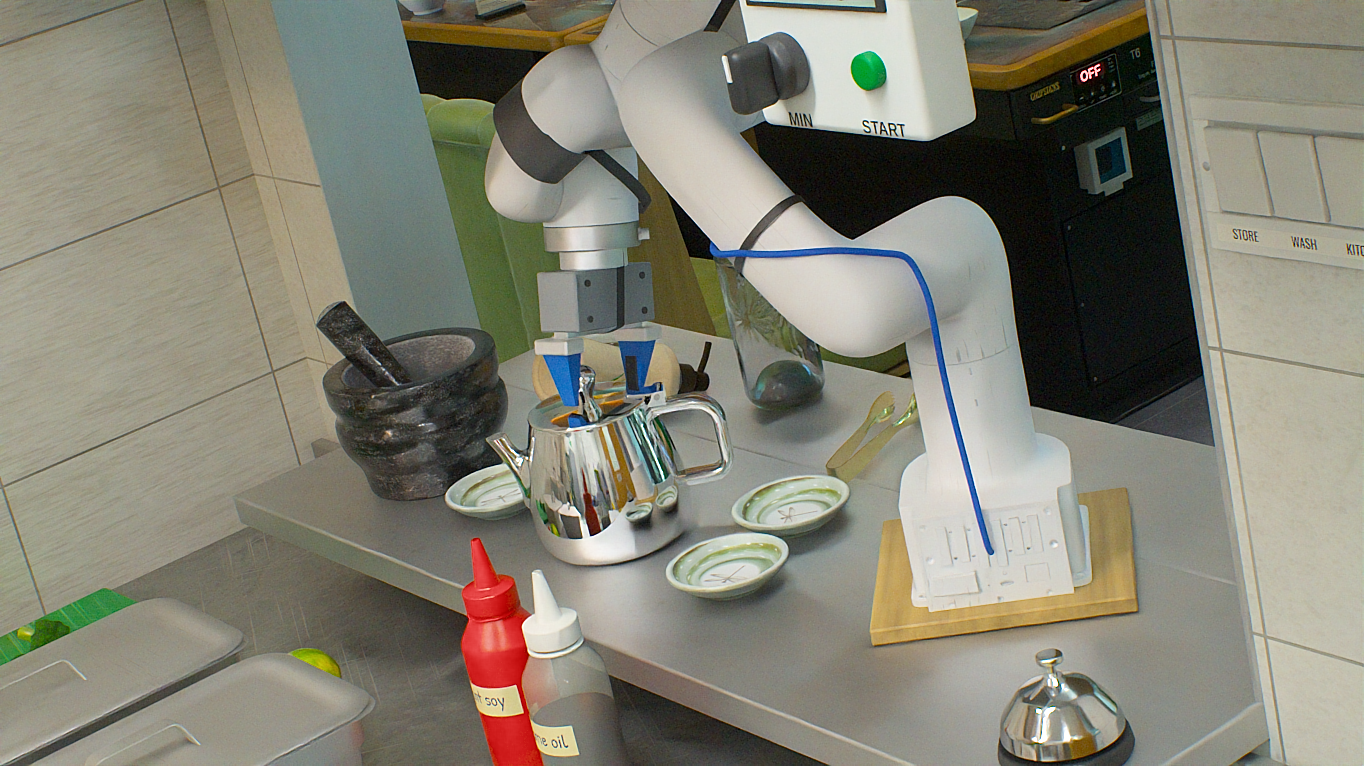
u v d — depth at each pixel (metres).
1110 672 1.714
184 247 2.483
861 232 4.873
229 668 1.997
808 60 1.203
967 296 1.775
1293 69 1.416
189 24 2.451
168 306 2.482
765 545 1.988
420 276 2.482
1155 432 4.457
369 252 2.443
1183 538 1.882
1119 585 1.802
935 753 1.662
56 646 2.112
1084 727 1.584
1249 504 1.577
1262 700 1.636
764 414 2.301
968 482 1.783
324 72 2.385
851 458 2.114
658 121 1.761
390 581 2.186
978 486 1.823
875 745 1.689
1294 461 1.532
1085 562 1.826
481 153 3.853
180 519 2.525
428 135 2.464
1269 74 1.431
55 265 2.405
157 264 2.469
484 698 1.897
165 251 2.472
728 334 4.106
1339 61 1.388
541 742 1.824
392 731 2.062
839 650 1.830
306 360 2.584
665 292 3.690
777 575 1.972
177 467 2.514
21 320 2.393
